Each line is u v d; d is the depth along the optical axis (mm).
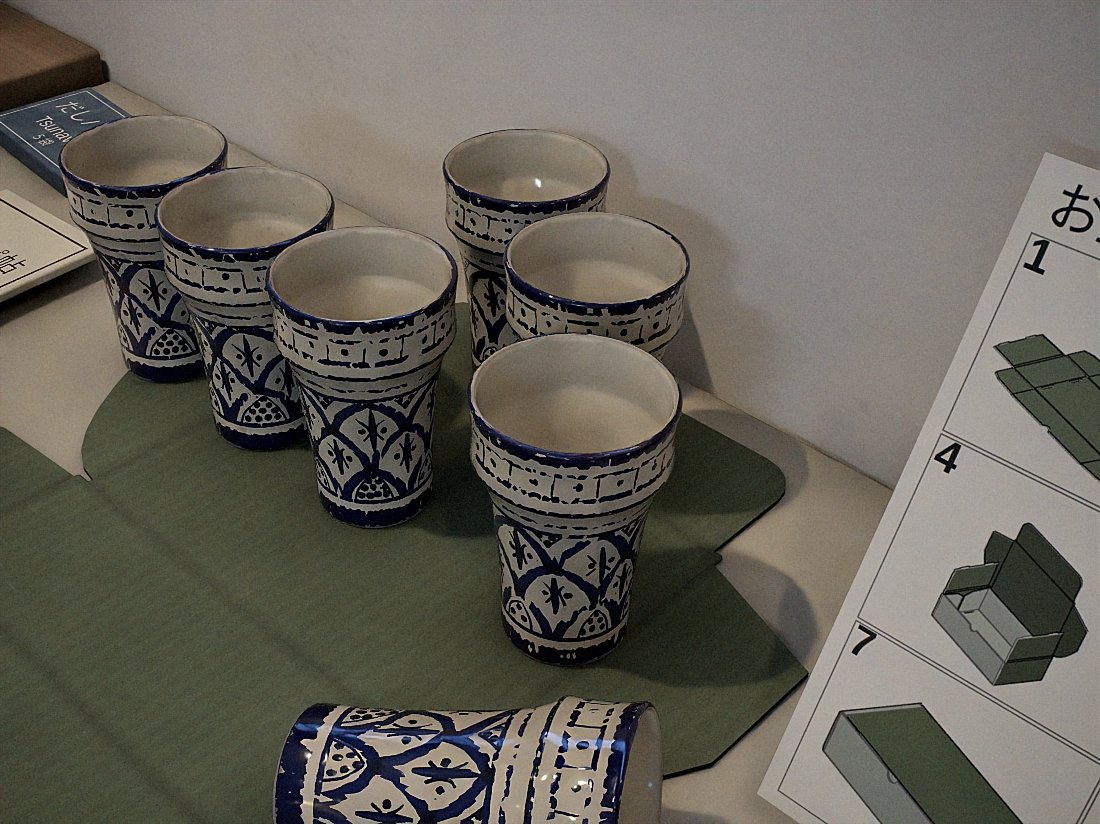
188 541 628
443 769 451
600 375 559
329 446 611
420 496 640
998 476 448
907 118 589
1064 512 436
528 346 549
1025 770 442
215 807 512
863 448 686
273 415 667
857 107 604
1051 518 438
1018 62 543
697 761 535
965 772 454
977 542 452
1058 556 437
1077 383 433
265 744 536
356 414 592
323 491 637
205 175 653
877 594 472
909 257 619
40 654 571
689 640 586
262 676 564
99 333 765
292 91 891
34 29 1058
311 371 575
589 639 564
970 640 453
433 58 783
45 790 516
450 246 846
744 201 671
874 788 472
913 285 623
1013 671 445
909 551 466
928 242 608
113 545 624
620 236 635
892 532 469
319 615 593
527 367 553
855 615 477
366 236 618
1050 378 438
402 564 619
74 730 539
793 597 613
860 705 476
